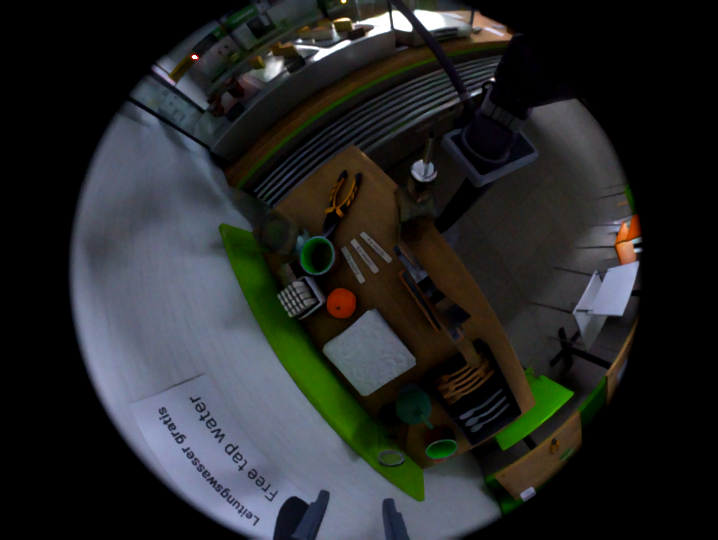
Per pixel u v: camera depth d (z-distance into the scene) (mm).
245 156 545
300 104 504
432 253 378
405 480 253
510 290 1060
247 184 641
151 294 155
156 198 219
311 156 595
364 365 368
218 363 203
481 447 916
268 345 323
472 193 538
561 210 927
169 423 83
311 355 390
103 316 72
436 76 488
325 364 410
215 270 311
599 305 382
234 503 61
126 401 55
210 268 300
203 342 201
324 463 203
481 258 1134
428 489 279
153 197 212
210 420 129
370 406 387
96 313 63
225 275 332
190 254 265
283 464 156
